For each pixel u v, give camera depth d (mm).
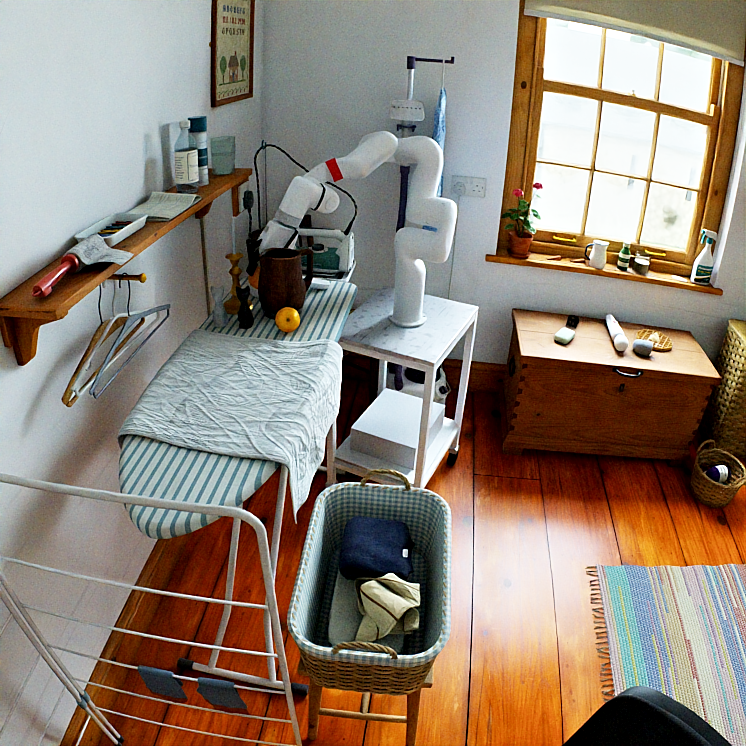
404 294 1821
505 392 2636
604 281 2489
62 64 938
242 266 2351
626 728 707
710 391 2167
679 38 1896
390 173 2371
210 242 1967
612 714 731
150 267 1542
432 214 1694
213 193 1514
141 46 1228
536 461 2419
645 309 2527
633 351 2260
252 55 1988
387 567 1172
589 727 770
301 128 2306
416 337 1808
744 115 1994
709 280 2403
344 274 1893
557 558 1948
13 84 809
